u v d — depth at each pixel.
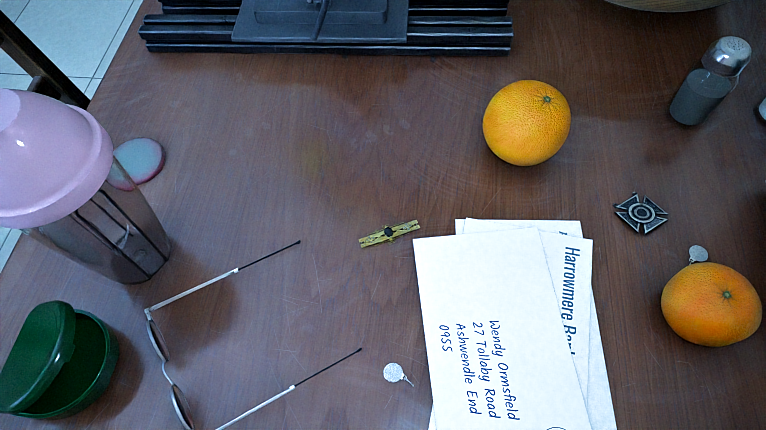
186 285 0.431
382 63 0.552
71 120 0.307
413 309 0.411
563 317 0.400
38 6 1.830
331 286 0.424
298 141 0.503
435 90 0.529
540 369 0.379
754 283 0.409
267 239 0.449
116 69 0.566
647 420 0.362
